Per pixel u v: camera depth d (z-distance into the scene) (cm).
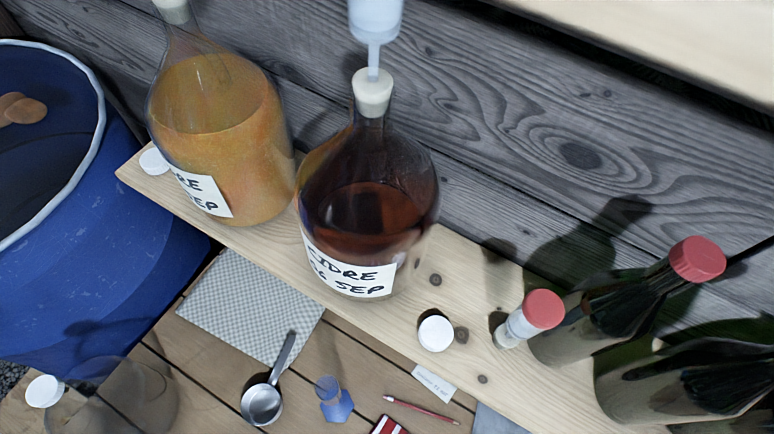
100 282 76.6
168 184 61.4
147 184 61.2
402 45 39.8
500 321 53.5
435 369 50.2
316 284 54.7
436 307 54.0
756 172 30.9
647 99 31.2
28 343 76.1
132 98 89.3
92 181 68.4
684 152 32.8
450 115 43.6
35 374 139.9
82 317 78.6
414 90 43.5
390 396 86.1
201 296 93.8
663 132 32.5
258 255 56.4
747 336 45.0
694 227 37.9
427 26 36.6
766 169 30.3
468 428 83.8
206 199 50.9
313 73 50.2
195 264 108.7
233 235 57.7
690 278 29.3
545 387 49.6
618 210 41.3
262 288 95.9
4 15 87.5
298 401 84.5
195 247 109.4
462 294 55.2
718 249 29.2
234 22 50.6
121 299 83.3
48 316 72.4
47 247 64.0
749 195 32.6
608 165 37.8
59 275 68.0
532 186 45.3
